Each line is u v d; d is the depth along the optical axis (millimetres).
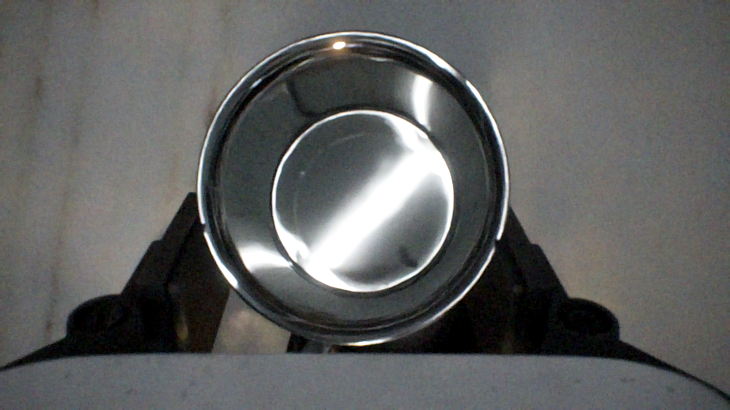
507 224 121
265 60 121
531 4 243
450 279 122
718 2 249
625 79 245
